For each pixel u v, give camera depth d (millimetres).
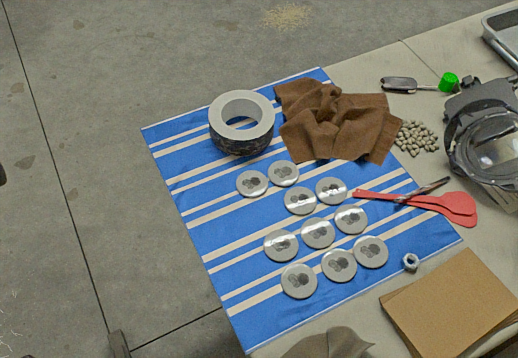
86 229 1557
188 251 1522
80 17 2183
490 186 802
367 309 675
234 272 700
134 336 1364
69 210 1610
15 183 1652
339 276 695
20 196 1623
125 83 1947
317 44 2121
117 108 1867
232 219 752
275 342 645
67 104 1872
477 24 1055
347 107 852
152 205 1617
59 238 1536
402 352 642
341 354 616
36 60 2011
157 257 1507
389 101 911
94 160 1719
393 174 811
